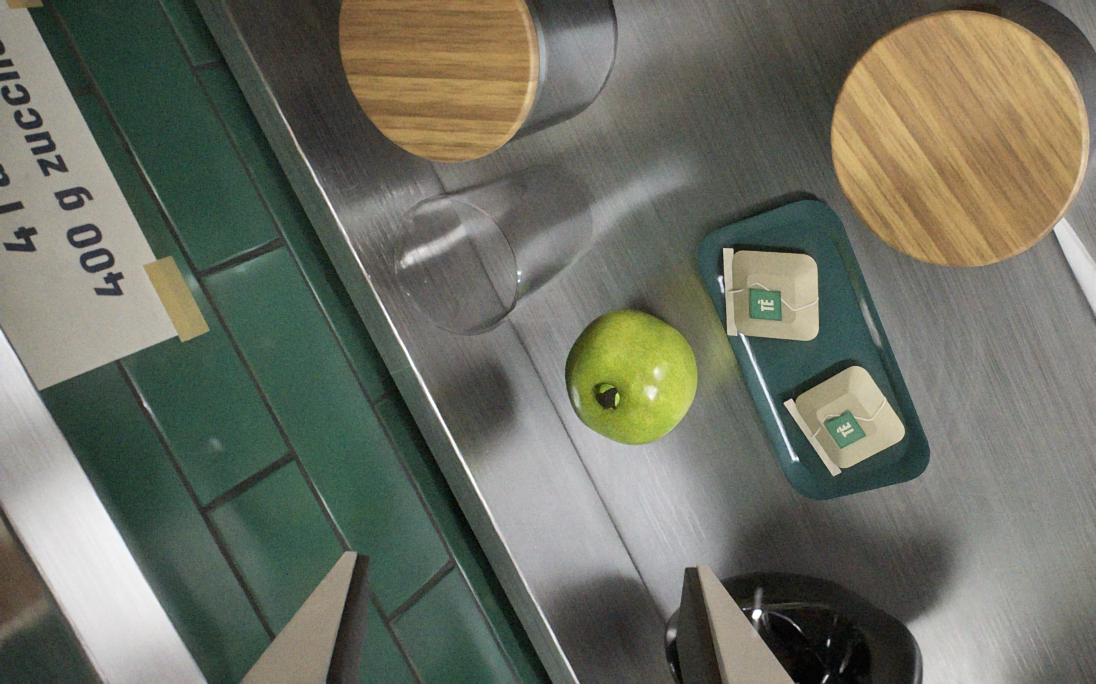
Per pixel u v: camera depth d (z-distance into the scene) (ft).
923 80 1.806
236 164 2.219
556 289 2.527
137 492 1.856
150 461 1.890
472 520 2.368
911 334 2.293
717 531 2.582
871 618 2.389
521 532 2.407
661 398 2.294
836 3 2.144
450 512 2.398
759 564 2.573
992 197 1.827
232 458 2.017
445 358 2.379
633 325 2.323
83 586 1.005
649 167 2.367
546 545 2.457
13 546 0.976
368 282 2.272
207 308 2.068
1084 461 2.256
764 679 0.581
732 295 2.361
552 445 2.572
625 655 2.558
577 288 2.509
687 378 2.334
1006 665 2.448
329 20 2.402
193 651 1.853
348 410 2.260
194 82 2.196
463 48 2.050
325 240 2.274
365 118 2.401
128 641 1.023
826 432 2.368
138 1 2.147
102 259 1.916
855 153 1.877
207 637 1.880
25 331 1.775
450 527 2.385
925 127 1.827
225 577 1.938
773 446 2.444
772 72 2.223
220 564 1.937
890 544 2.451
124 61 2.083
